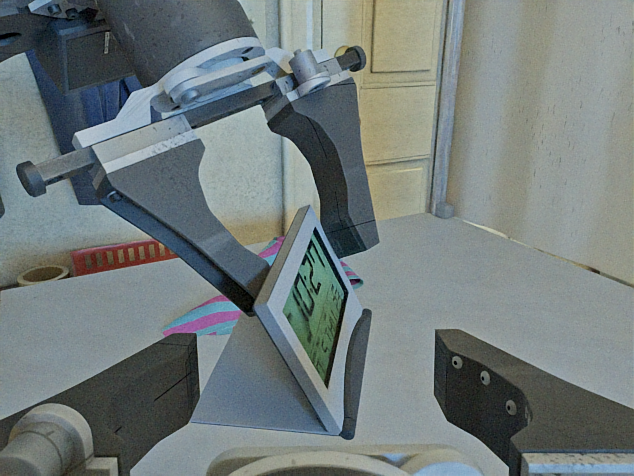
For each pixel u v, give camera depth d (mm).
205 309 708
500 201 1004
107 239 1261
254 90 242
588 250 860
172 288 800
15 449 100
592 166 826
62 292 791
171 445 491
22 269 1201
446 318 708
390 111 1485
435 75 1525
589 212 846
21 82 1080
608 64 775
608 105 787
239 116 1300
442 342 179
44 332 683
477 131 1014
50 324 702
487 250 933
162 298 769
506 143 966
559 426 123
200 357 626
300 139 263
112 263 1285
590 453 113
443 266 869
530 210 936
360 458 87
